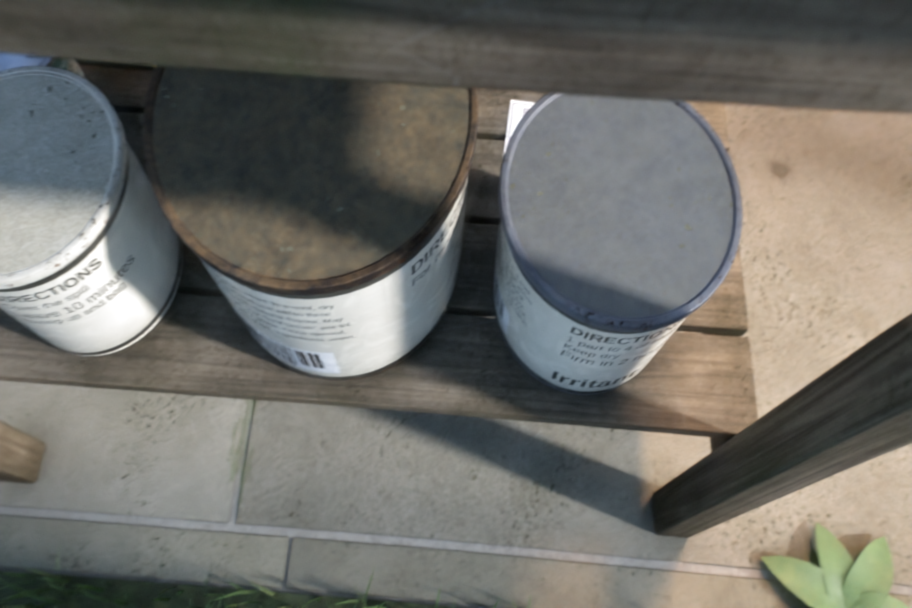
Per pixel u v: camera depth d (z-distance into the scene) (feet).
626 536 2.687
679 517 2.410
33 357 2.155
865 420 1.367
